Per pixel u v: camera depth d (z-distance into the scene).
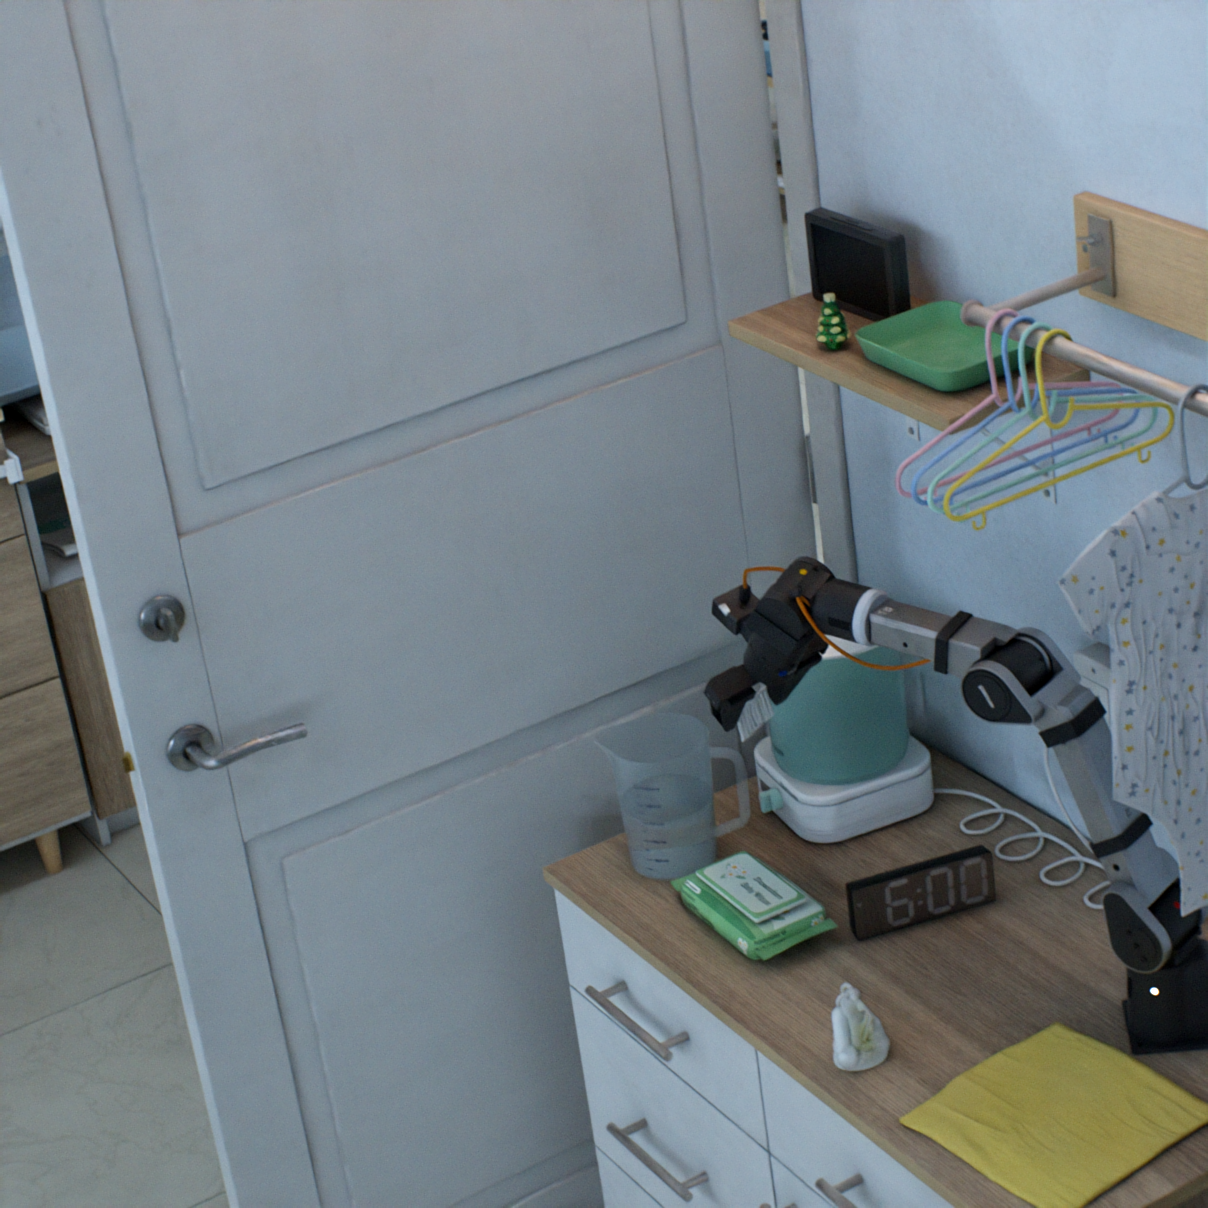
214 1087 3.330
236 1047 3.328
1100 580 2.536
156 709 3.129
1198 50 2.640
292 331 3.069
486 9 3.066
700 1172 3.247
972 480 3.203
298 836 3.287
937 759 3.426
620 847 3.342
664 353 3.335
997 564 3.216
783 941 3.086
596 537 3.361
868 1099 2.856
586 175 3.197
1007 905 3.130
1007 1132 2.775
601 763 3.474
